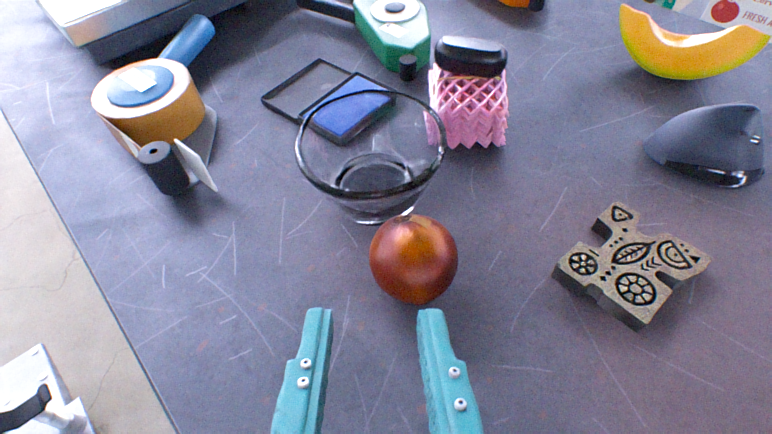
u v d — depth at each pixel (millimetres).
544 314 376
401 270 339
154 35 638
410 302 362
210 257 434
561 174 469
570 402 333
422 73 592
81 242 457
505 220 438
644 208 435
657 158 468
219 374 363
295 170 499
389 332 375
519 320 374
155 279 423
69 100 607
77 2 580
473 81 490
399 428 330
